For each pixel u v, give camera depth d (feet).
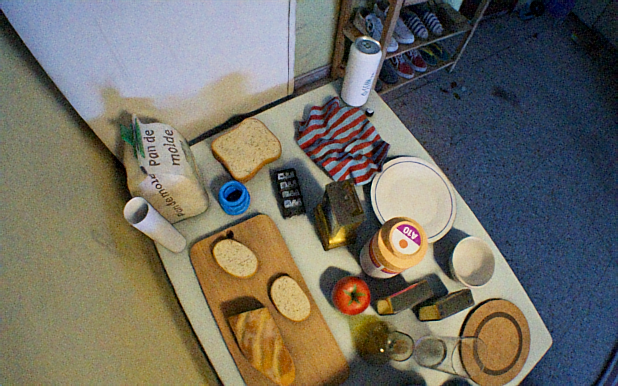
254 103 2.380
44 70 1.289
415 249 1.414
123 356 0.896
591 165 5.127
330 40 4.925
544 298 3.991
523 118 5.525
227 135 2.075
